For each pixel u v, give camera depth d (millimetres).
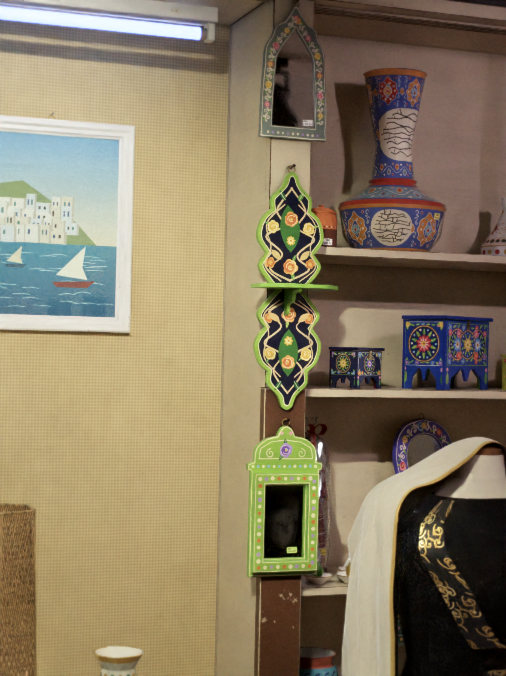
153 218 3262
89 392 3209
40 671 3171
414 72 3247
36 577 3167
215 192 3315
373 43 3443
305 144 3050
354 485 3426
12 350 3148
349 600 2600
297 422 3044
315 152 3390
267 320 3007
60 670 3186
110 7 2936
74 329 3173
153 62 3262
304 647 3342
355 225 3229
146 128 3256
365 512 2596
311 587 3091
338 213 3411
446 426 3513
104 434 3222
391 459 3461
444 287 3511
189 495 3293
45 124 3150
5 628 2915
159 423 3267
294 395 3029
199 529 3301
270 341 3009
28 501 3161
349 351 3164
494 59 3560
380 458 3450
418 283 3486
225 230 3317
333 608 3407
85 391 3206
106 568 3223
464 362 3280
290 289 2982
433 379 3501
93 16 2941
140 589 3251
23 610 2952
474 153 3541
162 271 3269
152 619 3261
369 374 3183
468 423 3535
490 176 3556
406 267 3475
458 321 3257
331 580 3191
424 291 3492
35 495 3166
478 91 3544
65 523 3190
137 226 3249
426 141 3494
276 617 3027
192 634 3295
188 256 3291
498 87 3564
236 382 3210
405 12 3150
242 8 3149
